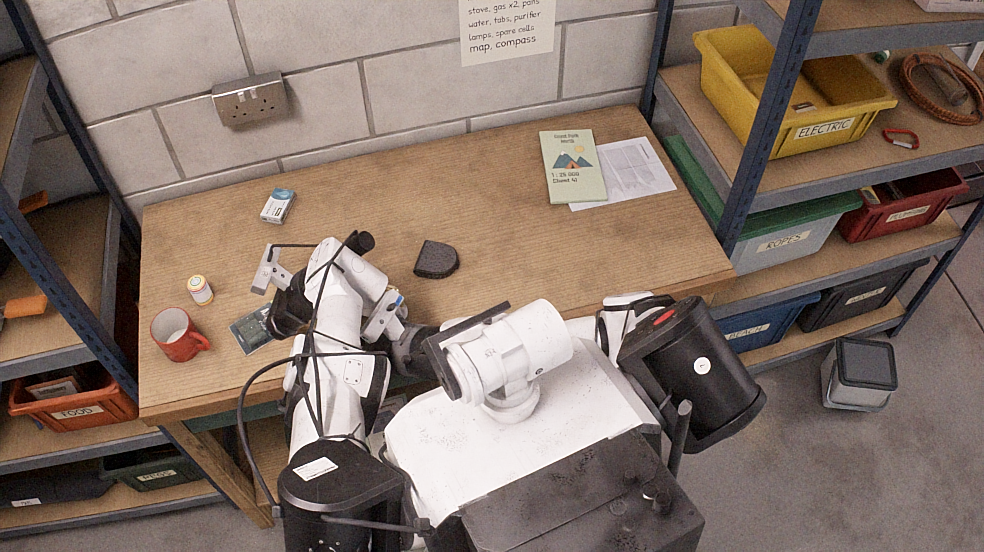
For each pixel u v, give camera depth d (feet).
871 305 7.138
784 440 6.916
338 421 2.666
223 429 6.685
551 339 2.172
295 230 5.013
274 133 5.068
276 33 4.425
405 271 4.777
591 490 2.147
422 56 4.898
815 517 6.403
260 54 4.513
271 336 4.077
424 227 5.000
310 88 4.850
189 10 4.100
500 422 2.362
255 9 4.240
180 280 4.773
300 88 4.825
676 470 2.396
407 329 3.787
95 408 4.914
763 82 5.287
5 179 3.184
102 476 5.675
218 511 6.604
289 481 2.179
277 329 4.042
